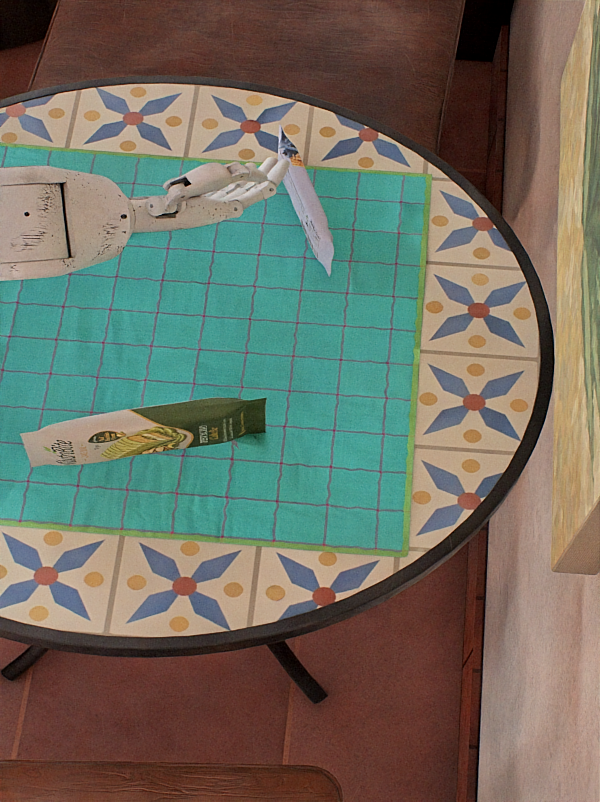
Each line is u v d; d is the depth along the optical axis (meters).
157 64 1.897
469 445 1.348
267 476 1.329
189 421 1.277
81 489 1.319
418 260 1.439
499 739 1.698
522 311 1.415
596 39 1.309
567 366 1.274
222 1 1.953
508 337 1.402
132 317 1.403
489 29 2.415
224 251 1.440
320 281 1.426
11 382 1.368
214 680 1.987
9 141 1.498
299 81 1.892
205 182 1.258
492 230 1.458
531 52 2.091
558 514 1.240
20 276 1.199
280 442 1.345
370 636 2.020
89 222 1.233
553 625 1.438
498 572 1.853
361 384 1.374
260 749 1.945
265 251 1.441
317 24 1.938
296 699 1.977
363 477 1.330
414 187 1.480
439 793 1.922
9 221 1.192
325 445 1.344
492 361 1.389
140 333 1.395
